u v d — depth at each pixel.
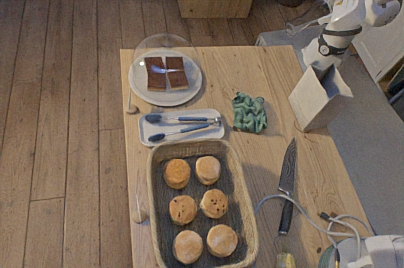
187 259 0.672
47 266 1.449
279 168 0.882
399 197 1.030
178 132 0.863
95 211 1.609
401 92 2.068
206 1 2.375
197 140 0.793
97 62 2.123
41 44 2.118
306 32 1.397
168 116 0.907
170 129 0.886
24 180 1.635
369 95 1.253
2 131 1.755
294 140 0.938
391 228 0.969
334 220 0.801
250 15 2.622
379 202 1.009
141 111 0.909
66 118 1.858
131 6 2.452
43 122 1.822
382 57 2.209
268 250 0.760
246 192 0.740
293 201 0.811
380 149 1.121
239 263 0.659
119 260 1.508
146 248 0.720
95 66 2.093
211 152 0.853
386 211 0.996
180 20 2.456
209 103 0.962
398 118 1.213
